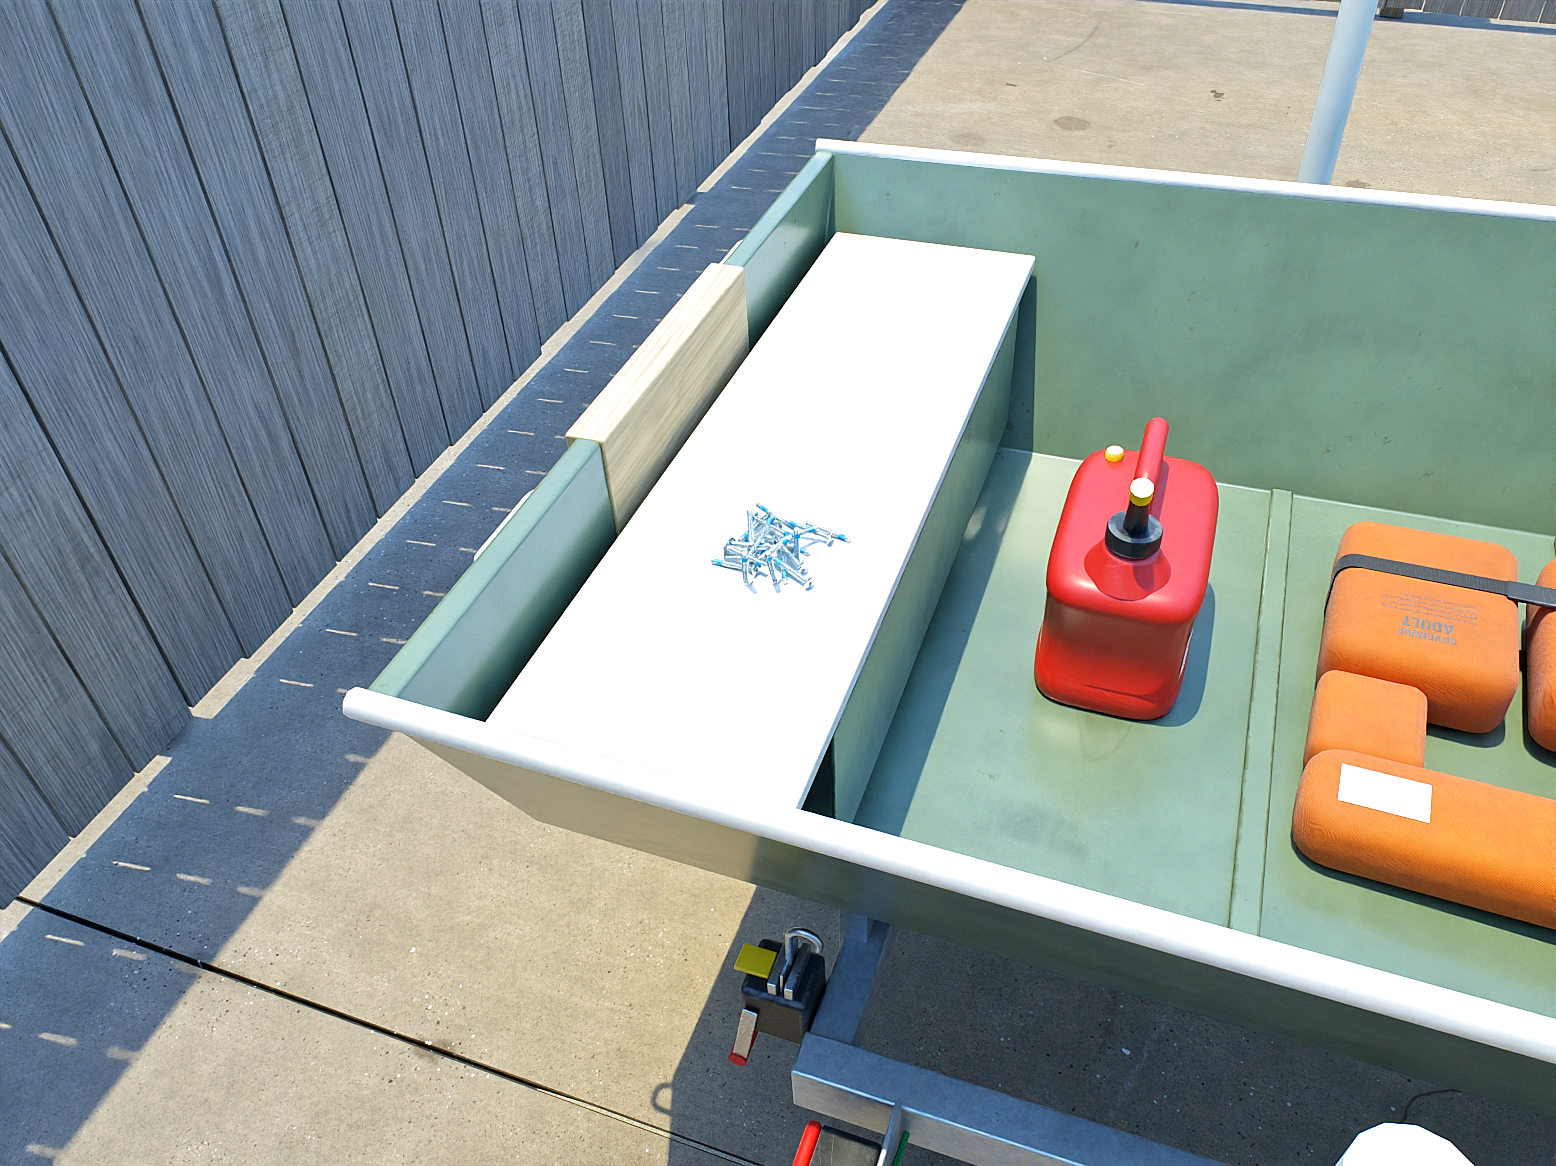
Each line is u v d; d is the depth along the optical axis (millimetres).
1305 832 1214
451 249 2611
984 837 1280
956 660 1479
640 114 3317
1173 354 1697
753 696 1088
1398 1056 978
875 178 1764
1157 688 1356
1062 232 1702
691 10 3481
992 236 1733
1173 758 1350
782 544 1201
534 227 2917
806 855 962
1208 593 1551
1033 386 1769
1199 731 1378
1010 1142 1176
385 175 2352
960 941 1168
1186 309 1676
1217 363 1682
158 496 1982
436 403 2683
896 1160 1212
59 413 1770
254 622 2271
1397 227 1574
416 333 2557
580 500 1216
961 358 1507
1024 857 1259
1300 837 1226
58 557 1823
